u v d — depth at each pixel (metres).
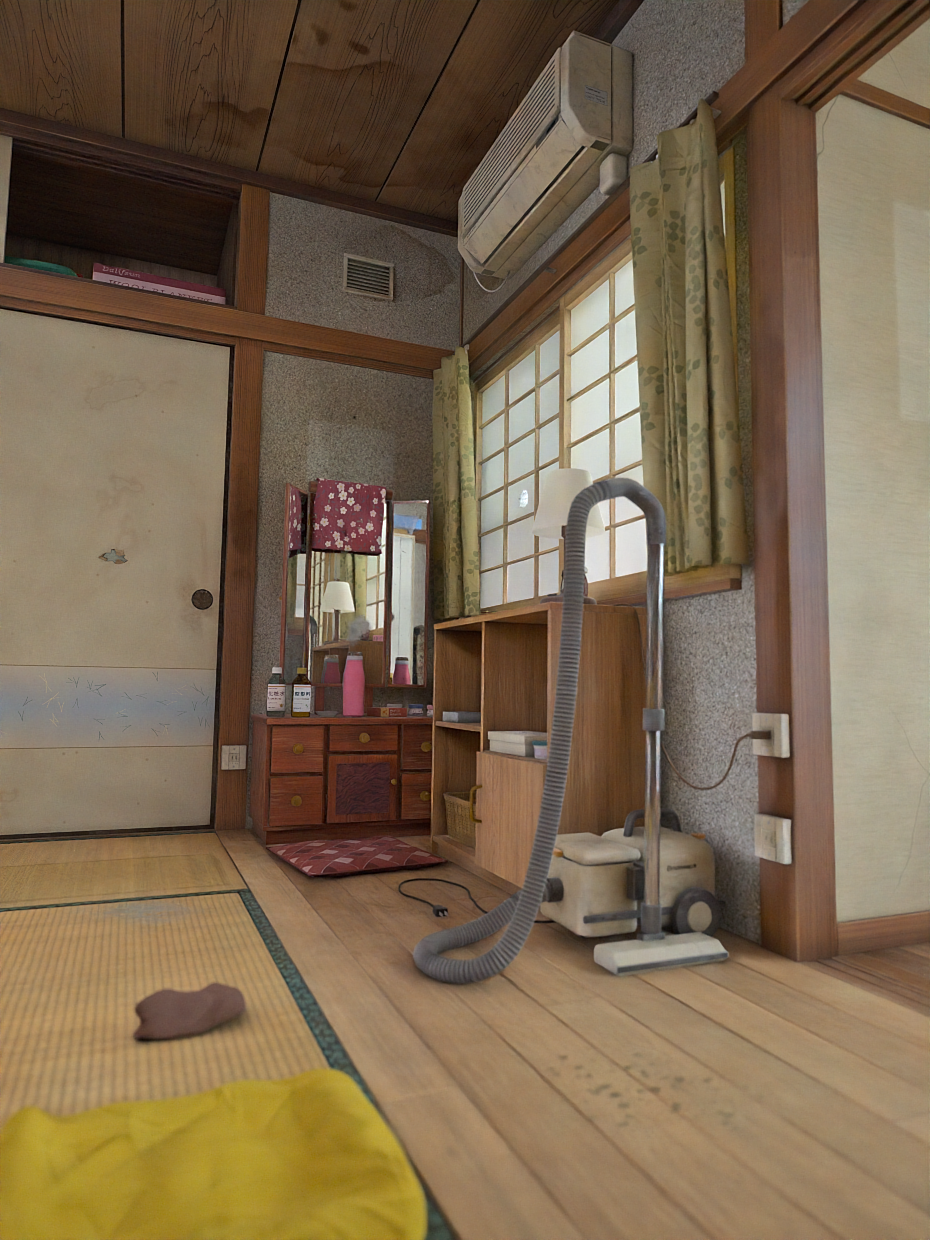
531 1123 0.946
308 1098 0.950
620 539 2.207
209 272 3.736
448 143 2.845
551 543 2.646
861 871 1.615
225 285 3.329
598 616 1.884
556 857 1.658
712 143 1.748
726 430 1.685
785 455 1.614
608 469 2.281
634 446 2.167
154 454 2.840
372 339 3.149
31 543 2.670
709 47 1.920
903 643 1.710
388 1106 0.980
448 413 3.097
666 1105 0.991
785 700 1.583
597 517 1.932
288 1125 0.906
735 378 1.715
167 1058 1.098
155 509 2.827
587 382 2.412
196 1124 0.908
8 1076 1.042
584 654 1.862
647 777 1.555
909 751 1.692
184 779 2.795
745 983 1.408
